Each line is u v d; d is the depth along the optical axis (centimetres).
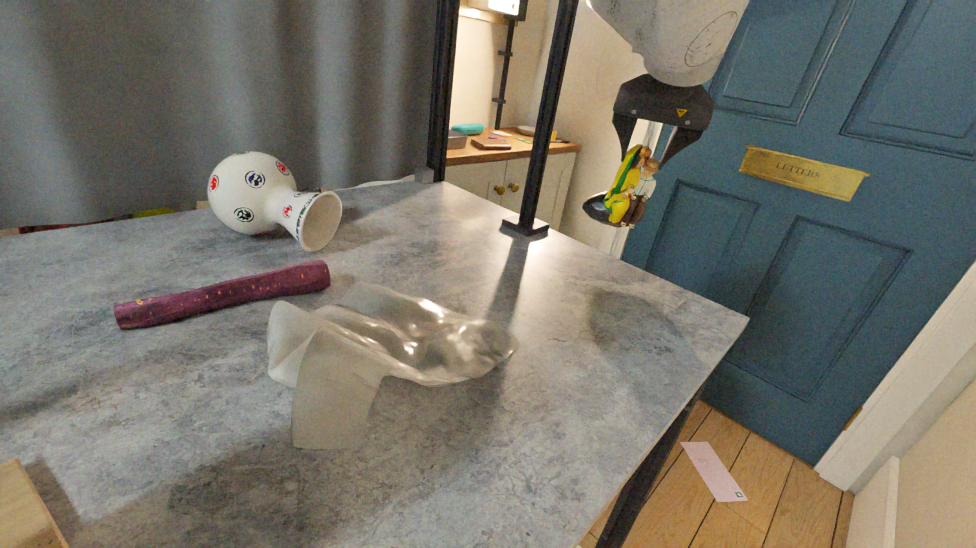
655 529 118.8
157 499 25.3
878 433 128.6
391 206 72.5
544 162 66.7
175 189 60.6
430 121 83.3
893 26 106.4
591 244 184.1
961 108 102.6
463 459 30.6
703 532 119.9
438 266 55.9
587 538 113.9
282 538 24.4
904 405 122.5
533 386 38.3
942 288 112.4
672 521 121.6
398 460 29.8
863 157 116.5
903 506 109.1
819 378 138.3
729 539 119.1
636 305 54.0
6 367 32.2
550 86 60.8
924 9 102.9
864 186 117.9
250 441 29.5
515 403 36.2
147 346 36.1
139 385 32.4
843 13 112.8
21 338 34.9
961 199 106.0
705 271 154.6
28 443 27.2
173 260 48.4
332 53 66.6
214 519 24.8
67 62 46.5
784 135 127.5
